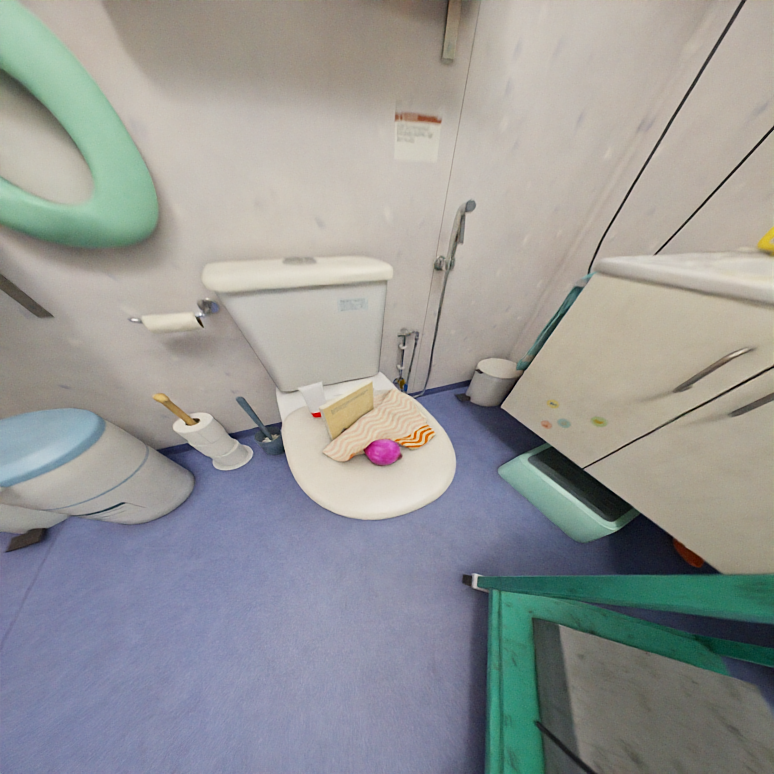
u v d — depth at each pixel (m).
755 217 0.561
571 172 0.682
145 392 0.754
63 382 0.649
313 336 0.621
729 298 0.351
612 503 0.730
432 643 0.586
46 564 0.698
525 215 0.734
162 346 0.665
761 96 0.507
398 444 0.546
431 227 0.667
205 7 0.337
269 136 0.445
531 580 0.399
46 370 0.613
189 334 0.665
